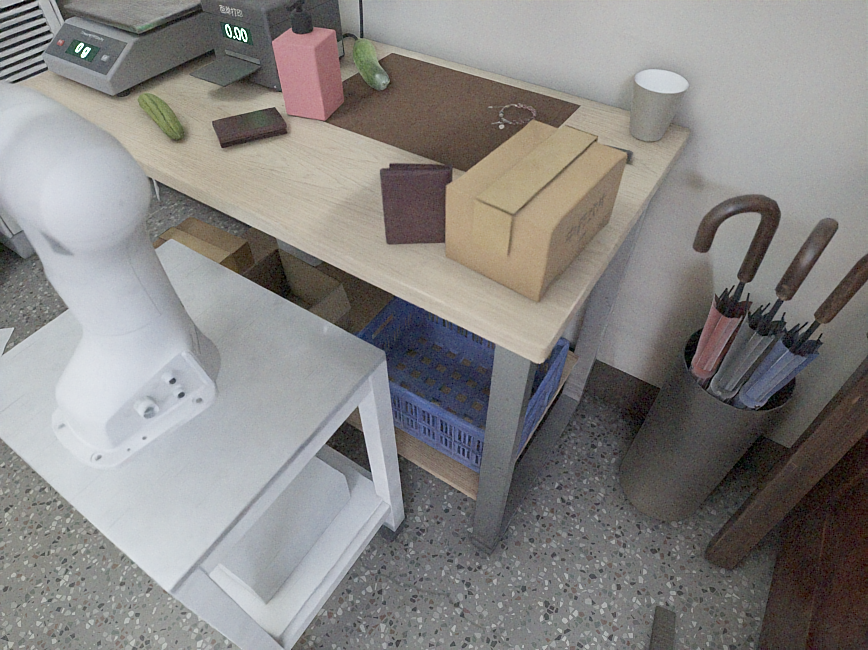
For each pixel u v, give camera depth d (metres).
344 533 1.052
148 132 0.923
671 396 1.053
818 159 0.847
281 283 1.459
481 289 0.668
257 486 0.645
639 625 1.137
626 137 0.905
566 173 0.640
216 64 0.998
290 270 1.421
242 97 1.004
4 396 0.729
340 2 1.162
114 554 1.235
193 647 1.110
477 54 1.064
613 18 0.885
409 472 1.373
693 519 1.288
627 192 0.802
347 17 1.178
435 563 1.226
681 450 1.078
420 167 0.648
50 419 0.705
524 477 1.332
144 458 0.669
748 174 0.923
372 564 1.224
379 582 1.199
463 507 1.312
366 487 1.114
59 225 0.439
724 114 0.884
